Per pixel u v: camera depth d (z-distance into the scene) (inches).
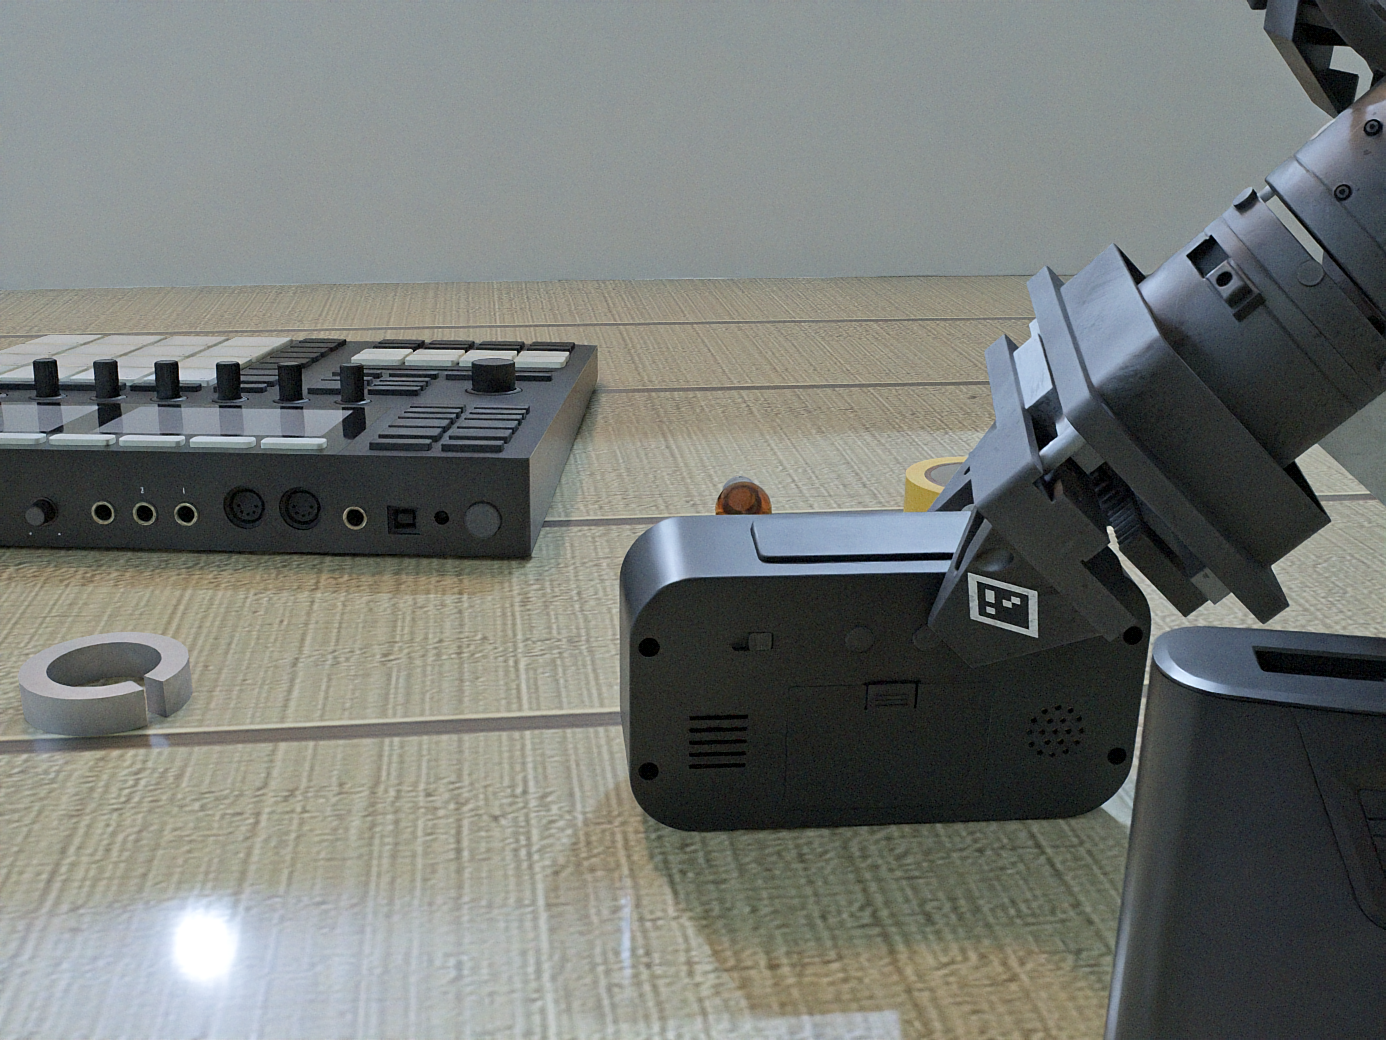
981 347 37.85
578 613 21.13
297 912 14.11
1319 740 5.68
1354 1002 5.99
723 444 29.26
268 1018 12.62
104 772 16.60
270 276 44.96
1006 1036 12.52
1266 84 47.14
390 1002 12.86
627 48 44.24
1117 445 12.83
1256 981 6.06
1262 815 5.84
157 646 18.68
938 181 46.75
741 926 14.00
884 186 46.57
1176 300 13.82
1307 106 47.54
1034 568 13.31
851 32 44.95
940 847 15.35
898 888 14.63
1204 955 6.09
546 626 20.67
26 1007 12.68
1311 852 5.83
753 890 14.58
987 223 47.39
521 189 45.14
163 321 39.84
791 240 46.73
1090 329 14.30
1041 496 12.80
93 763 16.79
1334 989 5.99
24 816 15.67
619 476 27.22
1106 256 15.45
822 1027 12.62
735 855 15.17
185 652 18.52
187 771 16.66
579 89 44.43
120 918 13.96
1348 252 12.97
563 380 29.16
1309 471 28.04
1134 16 45.90
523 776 16.67
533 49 43.89
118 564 22.72
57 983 13.00
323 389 27.42
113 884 14.49
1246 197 13.74
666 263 46.44
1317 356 13.27
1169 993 6.19
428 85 43.82
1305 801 5.77
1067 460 13.82
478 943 13.69
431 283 45.49
